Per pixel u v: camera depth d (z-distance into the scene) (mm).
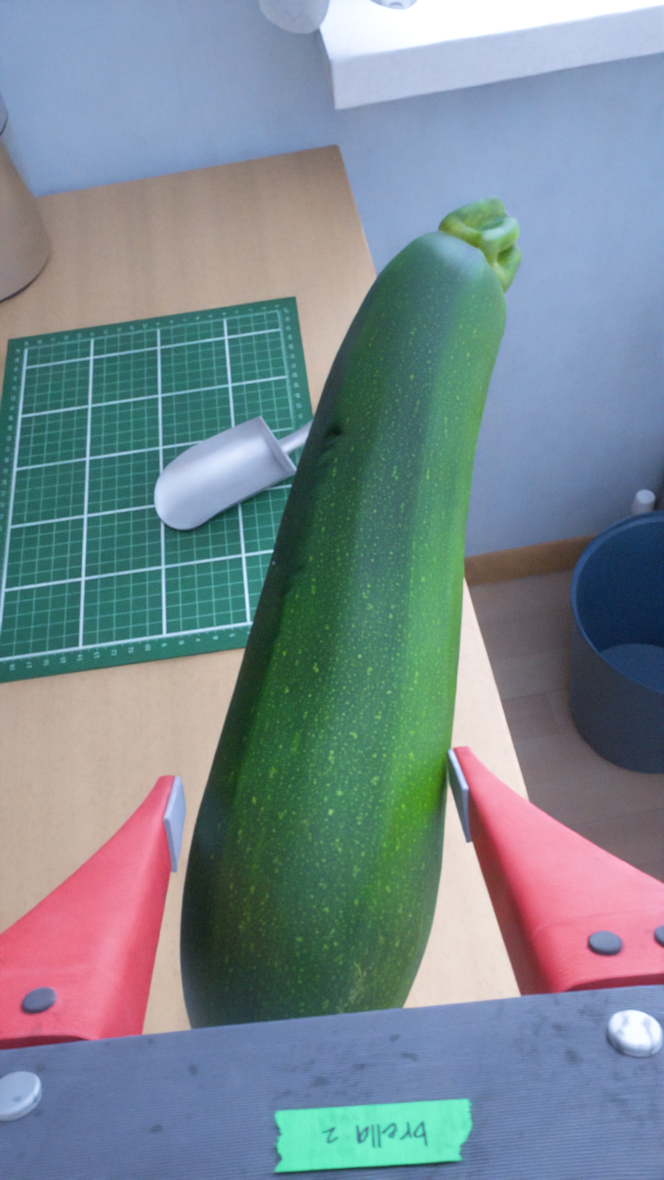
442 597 197
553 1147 91
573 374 1131
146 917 152
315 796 175
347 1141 94
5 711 543
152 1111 100
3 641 567
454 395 207
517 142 876
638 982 120
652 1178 88
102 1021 124
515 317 1046
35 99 780
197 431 648
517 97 841
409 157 872
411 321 208
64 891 151
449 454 204
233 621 560
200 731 524
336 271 732
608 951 123
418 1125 95
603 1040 103
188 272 748
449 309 209
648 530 1174
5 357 713
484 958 445
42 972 130
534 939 131
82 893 150
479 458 1229
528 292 1020
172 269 752
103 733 529
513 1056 102
